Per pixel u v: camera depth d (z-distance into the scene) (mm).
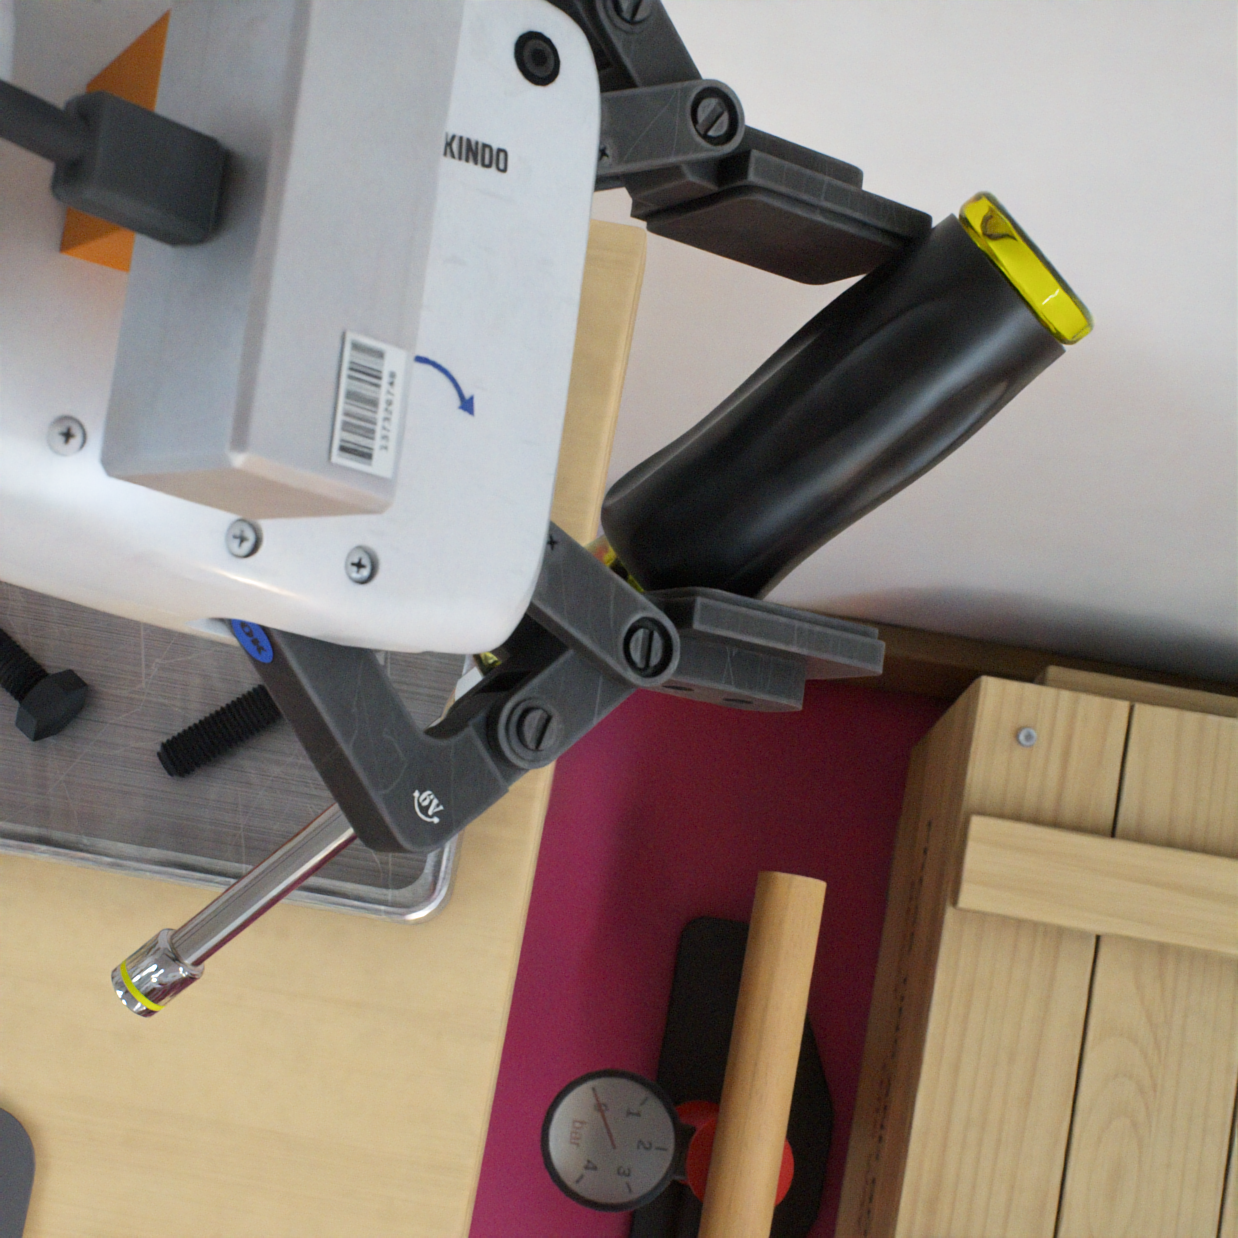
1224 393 916
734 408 420
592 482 743
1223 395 919
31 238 324
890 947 1439
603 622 384
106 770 724
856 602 1388
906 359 408
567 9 400
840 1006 1509
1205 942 1208
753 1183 988
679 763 1534
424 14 295
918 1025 1243
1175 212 755
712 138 404
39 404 326
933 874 1292
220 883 692
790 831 1527
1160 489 1057
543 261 372
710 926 1505
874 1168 1324
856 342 410
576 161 377
